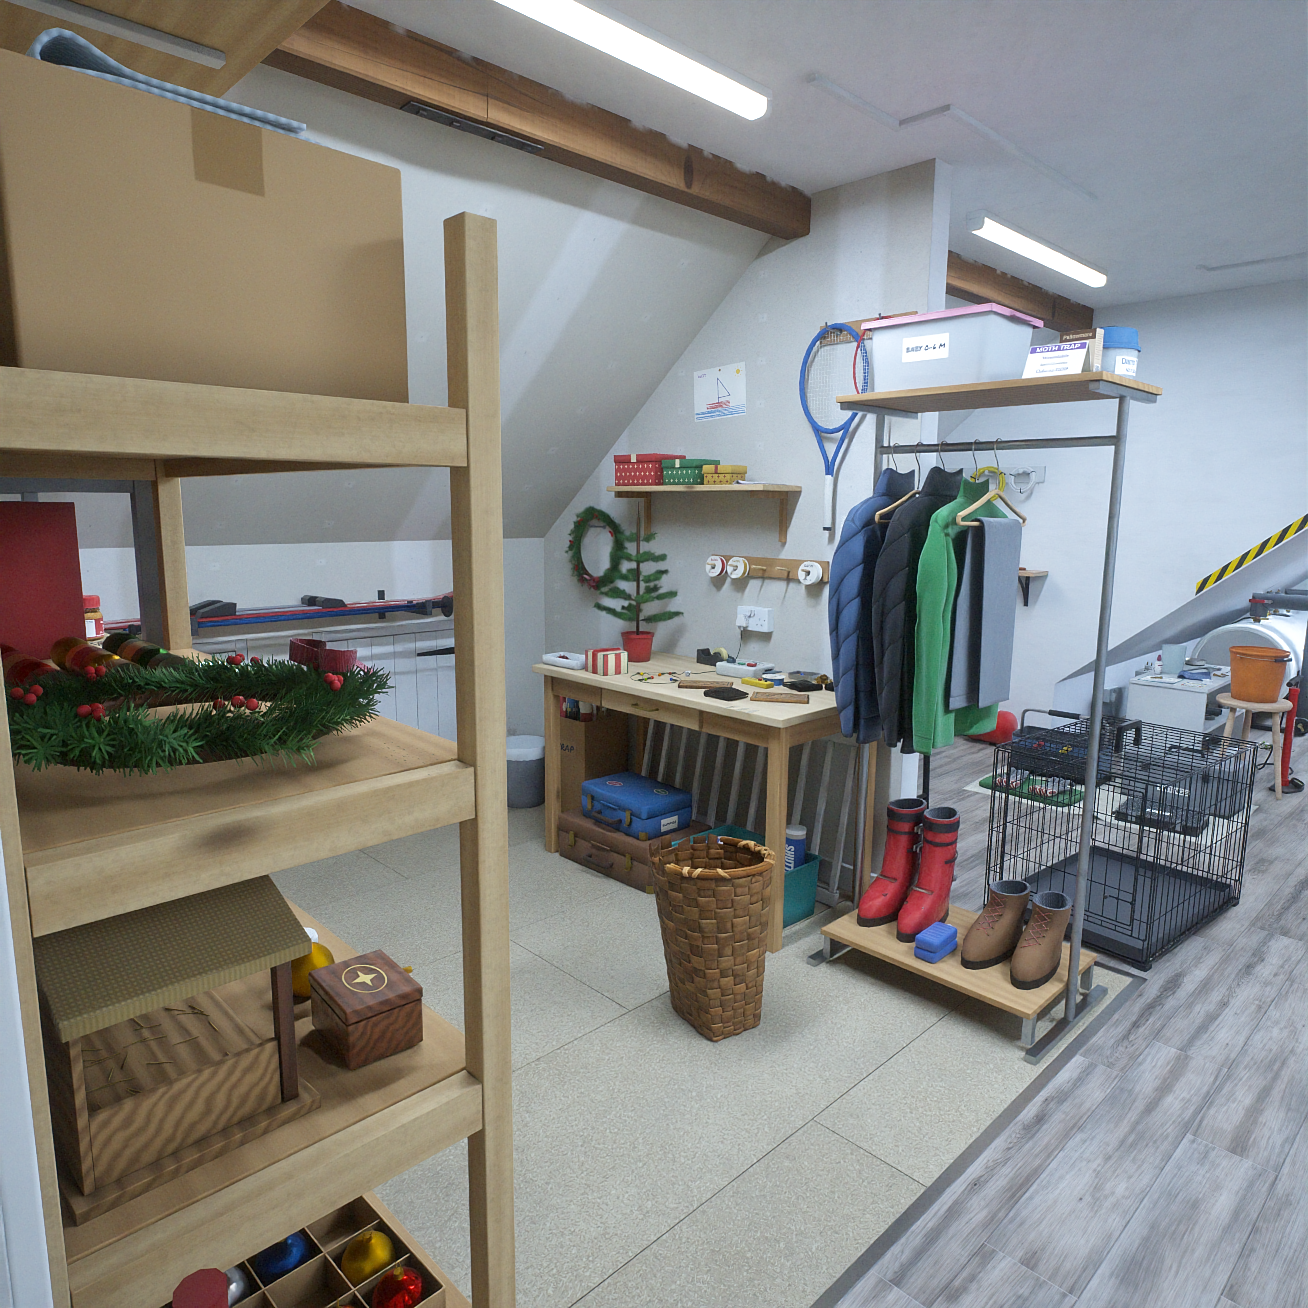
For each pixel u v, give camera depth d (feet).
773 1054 7.420
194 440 2.074
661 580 12.301
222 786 2.504
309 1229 3.559
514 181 8.213
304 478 10.403
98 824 2.203
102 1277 2.157
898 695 7.889
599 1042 7.565
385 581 12.300
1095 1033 7.743
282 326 2.339
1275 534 14.062
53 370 1.996
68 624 4.760
